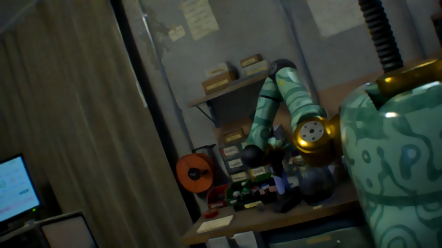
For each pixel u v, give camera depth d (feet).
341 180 4.031
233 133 5.523
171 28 5.894
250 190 4.806
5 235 5.455
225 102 5.866
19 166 6.051
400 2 4.699
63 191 7.131
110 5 5.725
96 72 6.128
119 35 5.945
